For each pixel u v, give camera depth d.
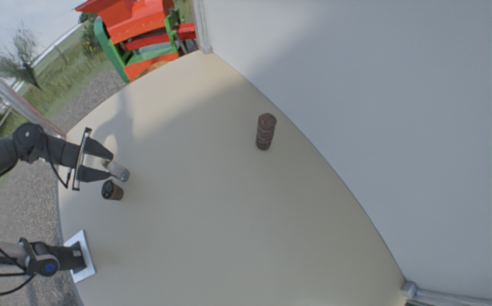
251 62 0.442
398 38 0.106
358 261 0.281
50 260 0.132
